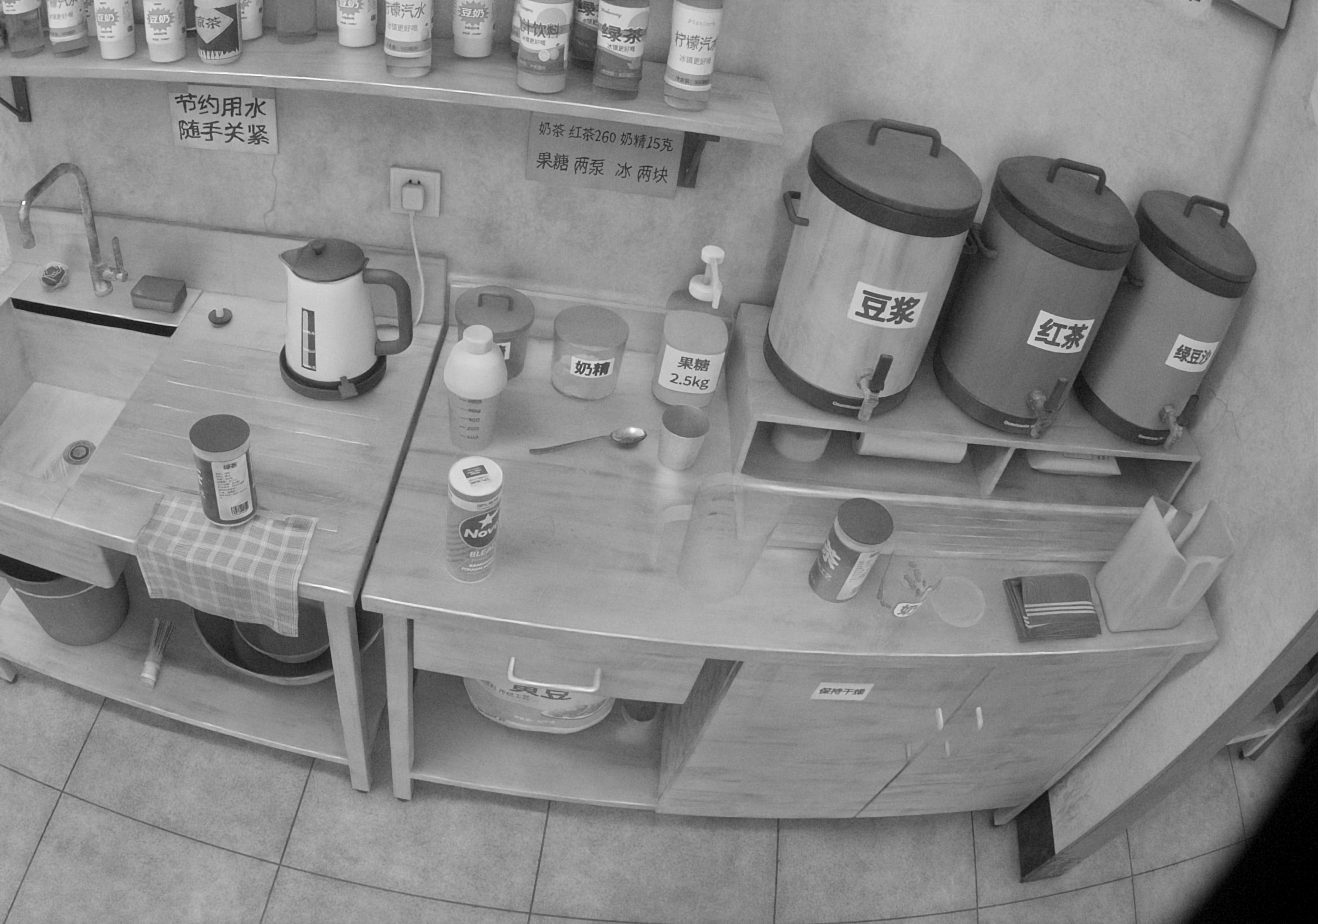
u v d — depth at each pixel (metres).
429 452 1.352
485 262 1.543
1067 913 1.165
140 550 1.169
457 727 1.589
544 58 1.119
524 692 1.481
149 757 1.631
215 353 1.527
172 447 1.332
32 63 1.254
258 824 1.529
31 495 1.222
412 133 1.432
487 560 1.132
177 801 1.551
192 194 1.579
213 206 1.585
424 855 1.496
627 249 1.475
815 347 1.206
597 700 1.494
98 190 1.614
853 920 1.297
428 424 1.403
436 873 1.462
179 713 1.569
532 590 1.140
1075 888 1.213
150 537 1.177
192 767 1.625
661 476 1.319
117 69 1.222
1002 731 1.152
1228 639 0.921
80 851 1.411
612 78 1.118
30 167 1.615
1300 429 0.856
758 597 1.123
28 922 1.242
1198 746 0.904
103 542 1.190
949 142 1.245
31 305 1.642
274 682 1.620
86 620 1.617
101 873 1.377
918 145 1.133
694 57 1.083
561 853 1.501
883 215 1.050
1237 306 0.983
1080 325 1.059
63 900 1.305
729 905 1.372
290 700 1.621
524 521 1.242
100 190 1.613
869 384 1.129
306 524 1.219
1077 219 1.000
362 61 1.235
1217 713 0.879
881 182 1.047
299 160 1.498
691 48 1.078
